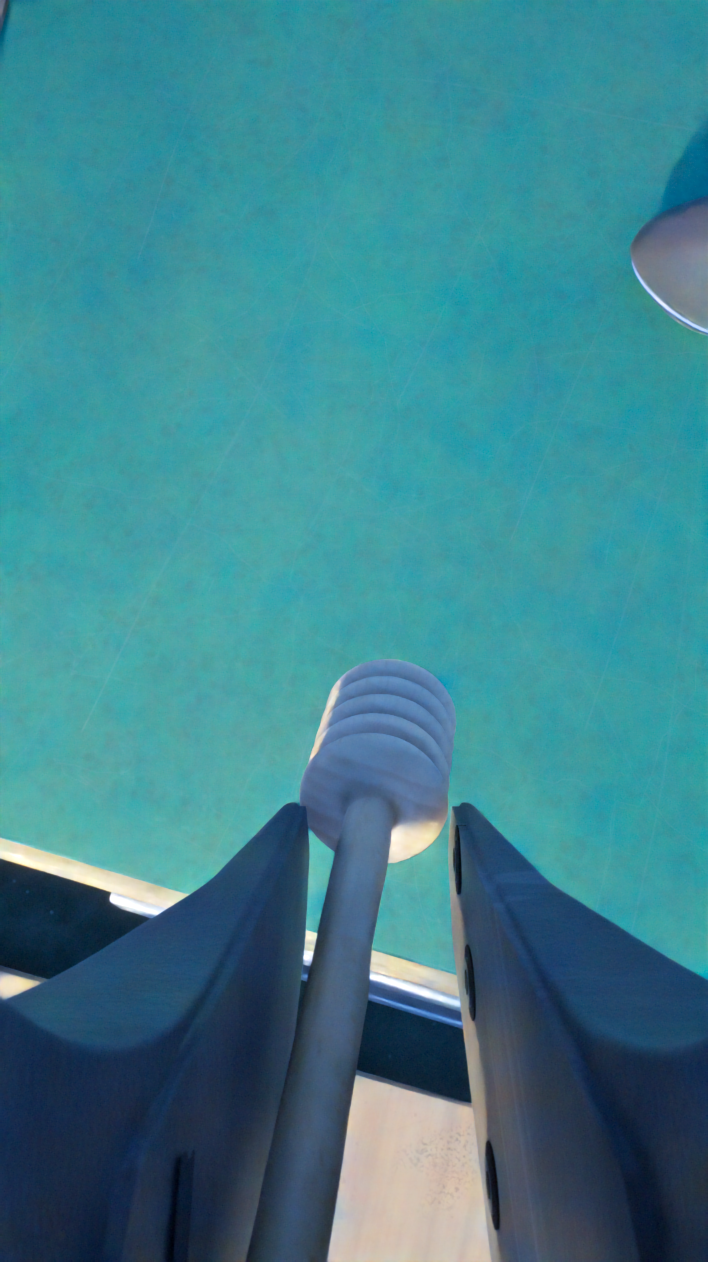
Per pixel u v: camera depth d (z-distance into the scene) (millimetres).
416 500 421
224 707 390
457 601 406
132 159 480
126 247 463
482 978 113
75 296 453
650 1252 55
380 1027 1107
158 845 372
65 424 431
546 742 386
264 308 452
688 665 397
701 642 401
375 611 404
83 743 384
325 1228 89
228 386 438
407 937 362
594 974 83
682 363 445
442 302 454
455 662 397
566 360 445
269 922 107
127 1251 56
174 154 481
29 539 413
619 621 403
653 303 455
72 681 393
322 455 427
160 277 457
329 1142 95
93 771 381
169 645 398
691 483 425
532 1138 86
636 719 390
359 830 136
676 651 399
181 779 380
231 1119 88
